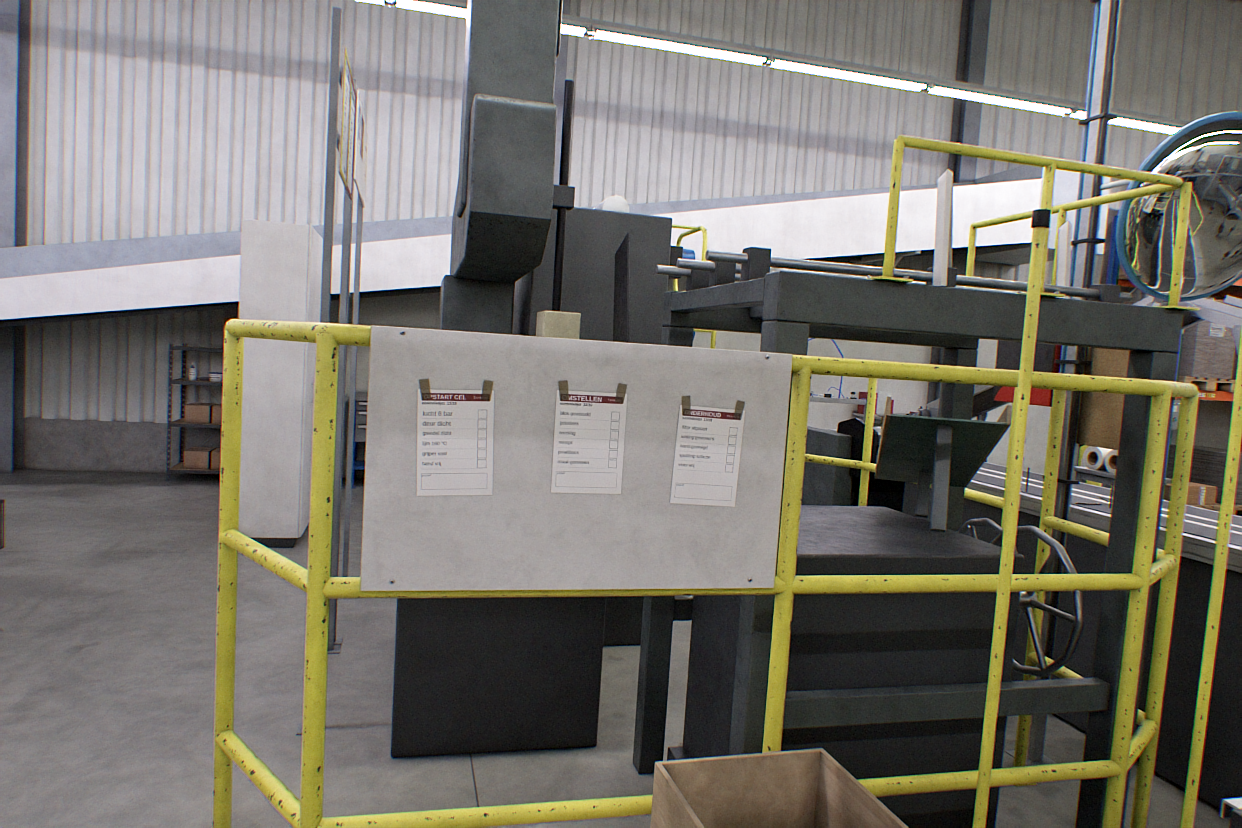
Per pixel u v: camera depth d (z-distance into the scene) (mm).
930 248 8770
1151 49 10924
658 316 4193
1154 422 2136
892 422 2413
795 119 9750
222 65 8221
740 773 1847
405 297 8850
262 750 2985
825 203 8431
